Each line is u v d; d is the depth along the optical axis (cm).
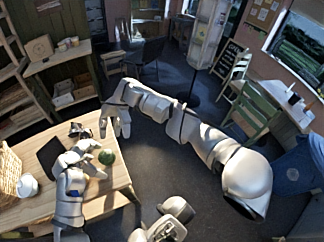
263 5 115.7
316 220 87.6
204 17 89.5
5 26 44.3
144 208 112.8
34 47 74.0
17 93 87.5
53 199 36.7
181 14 256.0
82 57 132.2
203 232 107.8
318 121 131.6
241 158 16.7
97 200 81.5
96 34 215.9
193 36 112.0
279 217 119.6
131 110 167.0
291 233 102.8
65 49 95.6
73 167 23.9
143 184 123.4
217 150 19.9
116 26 265.7
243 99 94.7
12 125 114.6
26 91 90.3
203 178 133.9
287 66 152.6
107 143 50.6
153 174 129.5
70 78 140.5
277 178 124.5
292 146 155.5
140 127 155.1
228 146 18.7
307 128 142.0
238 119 119.7
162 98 27.5
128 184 44.6
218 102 199.3
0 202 25.3
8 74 65.1
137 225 103.3
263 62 176.6
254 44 172.8
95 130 52.9
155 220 108.9
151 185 123.9
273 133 182.3
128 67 223.2
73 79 149.8
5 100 81.8
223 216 116.7
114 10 224.5
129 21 260.7
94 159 46.6
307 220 100.1
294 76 140.8
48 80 124.6
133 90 27.6
